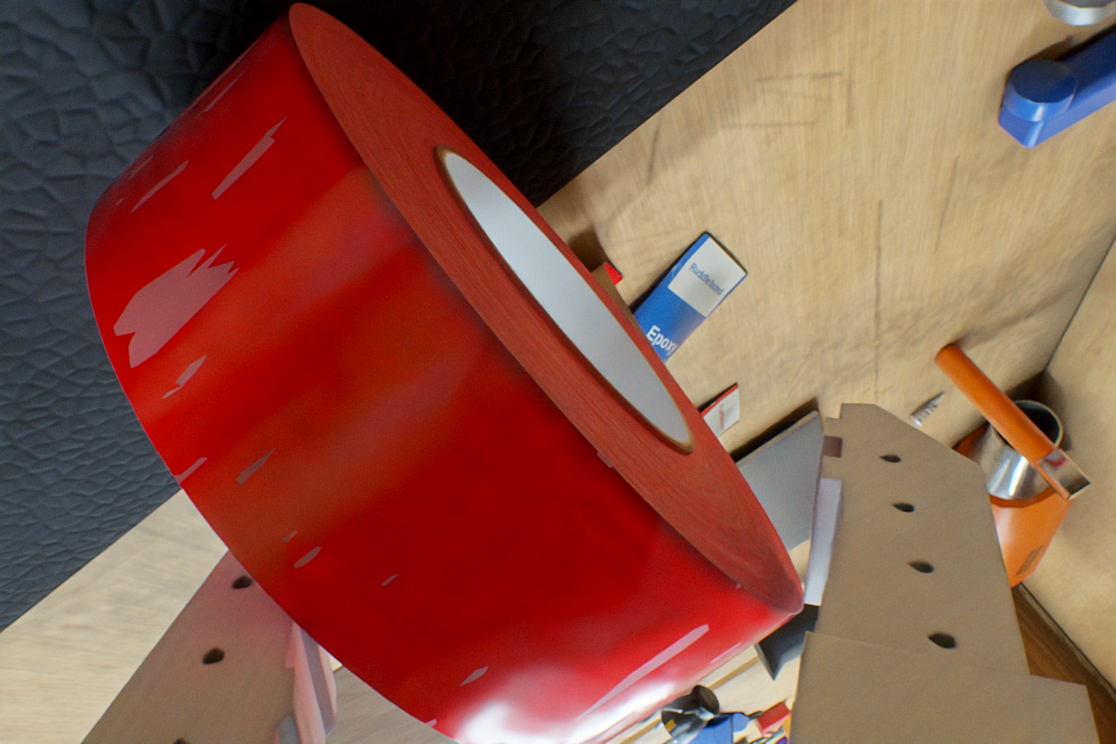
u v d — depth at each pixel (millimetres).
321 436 73
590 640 80
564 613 78
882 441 104
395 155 86
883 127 224
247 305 75
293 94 79
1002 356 452
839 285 286
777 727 2003
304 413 73
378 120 91
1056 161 293
